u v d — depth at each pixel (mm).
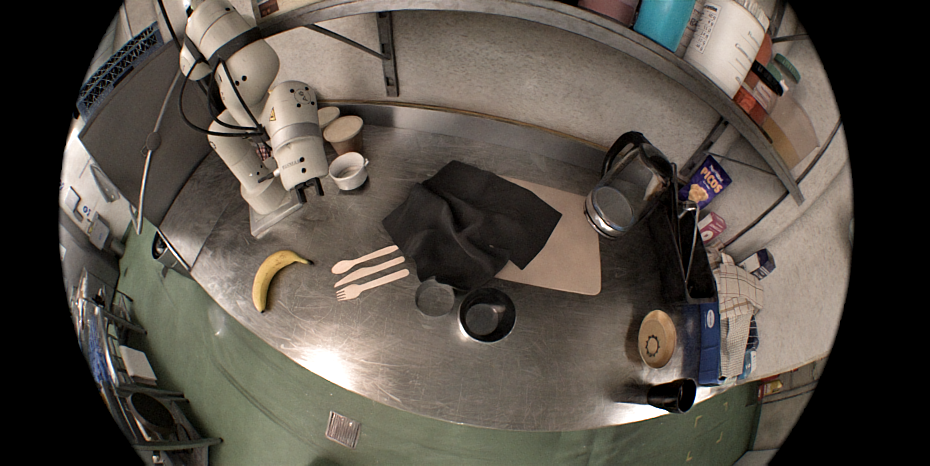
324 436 763
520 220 503
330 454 699
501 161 638
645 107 438
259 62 175
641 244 508
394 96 616
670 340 346
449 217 479
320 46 494
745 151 299
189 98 453
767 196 219
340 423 837
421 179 586
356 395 948
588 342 376
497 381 341
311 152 256
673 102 384
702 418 618
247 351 949
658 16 118
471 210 498
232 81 164
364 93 635
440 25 426
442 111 624
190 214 474
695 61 150
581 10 141
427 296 425
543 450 790
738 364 195
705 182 449
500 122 610
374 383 326
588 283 444
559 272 458
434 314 407
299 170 249
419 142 668
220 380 760
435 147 658
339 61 540
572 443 794
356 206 531
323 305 396
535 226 516
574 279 449
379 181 577
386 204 538
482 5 166
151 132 304
